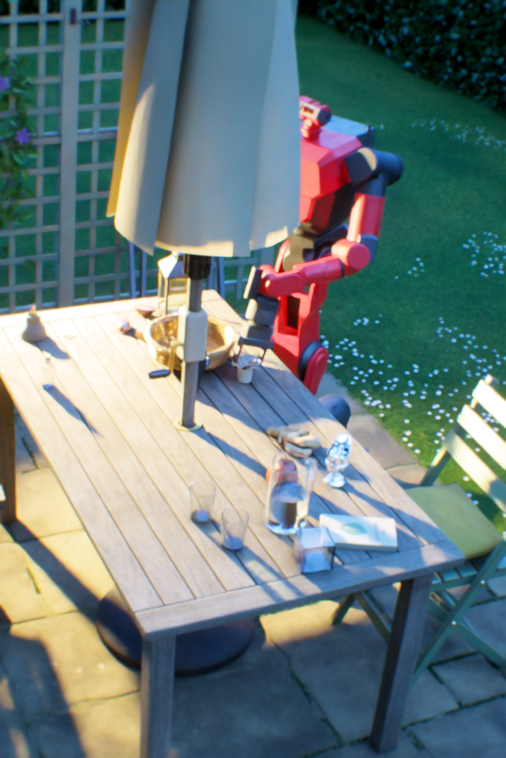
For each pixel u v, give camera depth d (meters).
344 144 3.661
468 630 3.577
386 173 3.608
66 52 4.748
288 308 4.024
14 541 4.114
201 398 3.588
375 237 3.630
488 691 3.637
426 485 3.722
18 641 3.674
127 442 3.354
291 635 3.811
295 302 3.990
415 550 3.013
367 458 3.373
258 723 3.455
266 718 3.475
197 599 2.783
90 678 3.561
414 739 3.439
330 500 3.181
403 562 2.966
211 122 2.845
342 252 3.628
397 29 10.461
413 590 3.075
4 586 3.899
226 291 5.652
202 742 3.369
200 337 3.300
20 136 4.814
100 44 4.801
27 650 3.643
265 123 2.911
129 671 3.604
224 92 2.816
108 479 3.182
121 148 3.062
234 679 3.611
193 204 2.926
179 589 2.810
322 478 3.266
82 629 3.753
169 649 2.805
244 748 3.362
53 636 3.711
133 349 3.821
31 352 3.752
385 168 3.594
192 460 3.295
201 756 3.321
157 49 2.820
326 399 4.418
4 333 3.872
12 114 4.785
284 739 3.405
